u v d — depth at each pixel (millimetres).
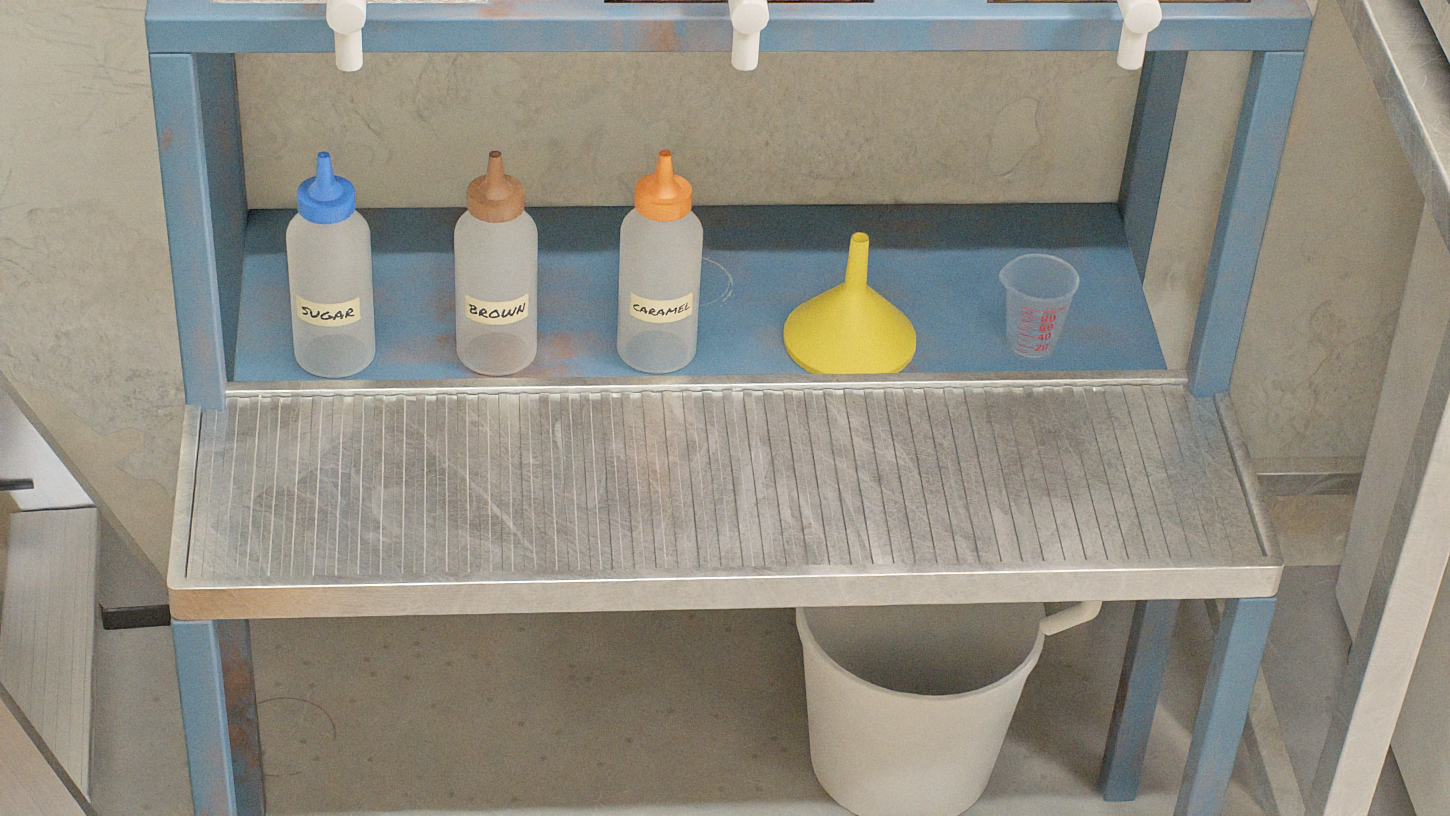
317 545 2010
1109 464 2119
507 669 2603
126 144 2310
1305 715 2611
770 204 2407
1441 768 2322
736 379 2165
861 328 2219
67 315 2427
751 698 2591
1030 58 2325
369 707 2558
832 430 2132
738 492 2073
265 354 2212
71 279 2401
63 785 2196
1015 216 2403
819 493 2077
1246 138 2021
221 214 2325
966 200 2421
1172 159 2409
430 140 2332
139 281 2409
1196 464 2127
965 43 1942
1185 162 2412
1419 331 2328
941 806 2464
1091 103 2361
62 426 2513
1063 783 2531
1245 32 1955
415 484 2062
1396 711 2052
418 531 2024
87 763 2260
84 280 2403
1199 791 2202
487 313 2160
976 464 2114
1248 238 2082
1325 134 2404
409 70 2283
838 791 2482
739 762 2530
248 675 2314
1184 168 2417
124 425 2518
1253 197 2056
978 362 2250
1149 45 1956
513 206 2110
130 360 2467
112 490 2570
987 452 2125
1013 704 2417
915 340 2257
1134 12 1871
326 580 1974
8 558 2433
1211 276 2122
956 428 2141
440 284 2291
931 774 2419
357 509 2038
